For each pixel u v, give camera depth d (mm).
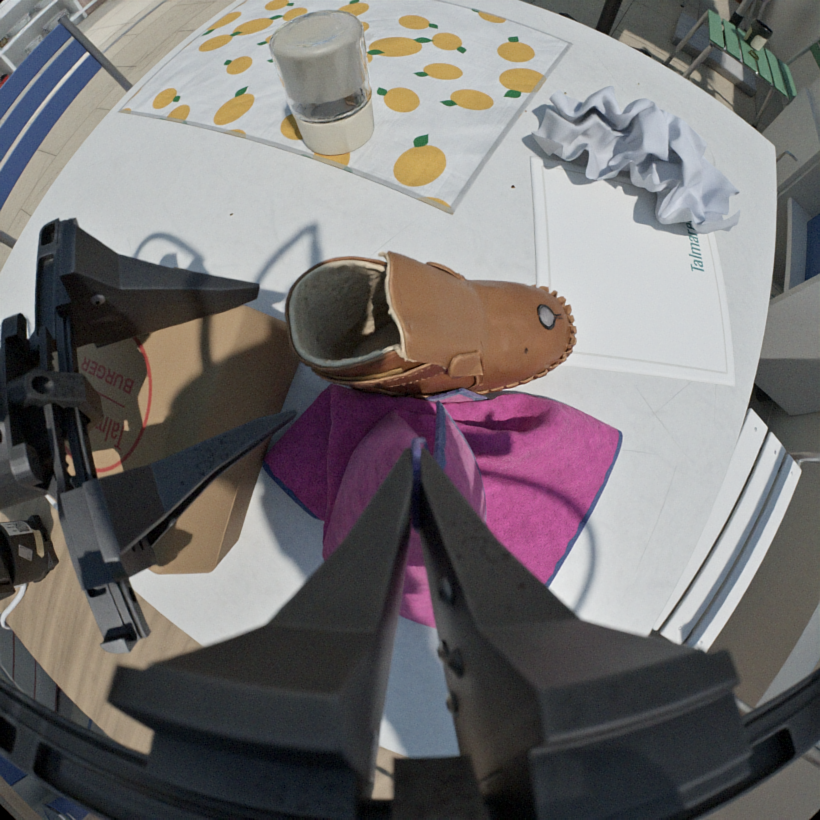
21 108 379
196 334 166
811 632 322
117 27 1354
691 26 1162
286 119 285
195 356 165
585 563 239
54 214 286
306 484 238
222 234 272
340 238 269
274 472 237
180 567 167
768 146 284
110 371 165
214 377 164
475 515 80
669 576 235
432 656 233
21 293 275
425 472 95
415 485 97
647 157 257
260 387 198
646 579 235
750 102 1160
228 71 299
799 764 264
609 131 254
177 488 116
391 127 280
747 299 259
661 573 236
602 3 1245
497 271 264
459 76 288
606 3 895
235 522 219
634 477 245
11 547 226
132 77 1228
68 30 356
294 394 256
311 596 59
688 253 264
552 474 233
